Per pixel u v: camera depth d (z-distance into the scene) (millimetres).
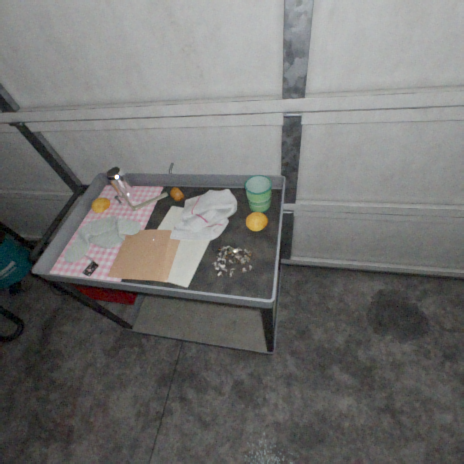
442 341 1320
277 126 937
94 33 795
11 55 898
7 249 1699
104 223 993
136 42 794
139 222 984
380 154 954
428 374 1247
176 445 1223
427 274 1490
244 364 1390
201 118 931
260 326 1339
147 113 954
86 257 920
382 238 1343
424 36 661
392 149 929
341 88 796
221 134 1007
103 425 1313
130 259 880
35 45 856
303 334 1437
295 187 1121
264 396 1290
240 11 688
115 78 899
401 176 1015
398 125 856
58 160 1264
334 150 975
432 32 652
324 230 1374
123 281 840
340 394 1250
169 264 845
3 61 921
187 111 918
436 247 1326
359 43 697
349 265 1555
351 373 1295
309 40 687
